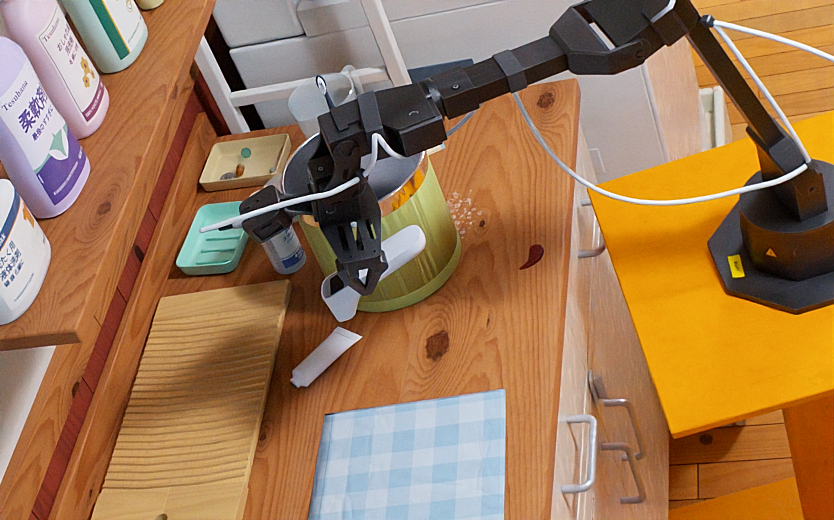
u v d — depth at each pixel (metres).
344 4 2.015
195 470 1.629
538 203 1.767
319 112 2.168
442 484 1.492
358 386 1.650
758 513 2.272
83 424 1.704
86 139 1.566
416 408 1.586
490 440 1.510
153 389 1.756
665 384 1.540
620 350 2.030
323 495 1.543
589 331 1.829
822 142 1.721
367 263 1.413
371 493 1.518
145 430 1.710
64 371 1.669
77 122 1.550
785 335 1.527
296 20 2.056
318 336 1.738
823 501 1.841
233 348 1.757
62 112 1.541
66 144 1.469
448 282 1.722
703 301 1.607
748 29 1.365
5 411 1.577
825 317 1.524
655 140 2.066
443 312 1.687
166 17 1.705
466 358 1.618
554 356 1.571
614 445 1.802
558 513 1.529
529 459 1.478
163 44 1.659
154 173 1.950
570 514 1.584
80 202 1.477
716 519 2.293
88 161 1.514
